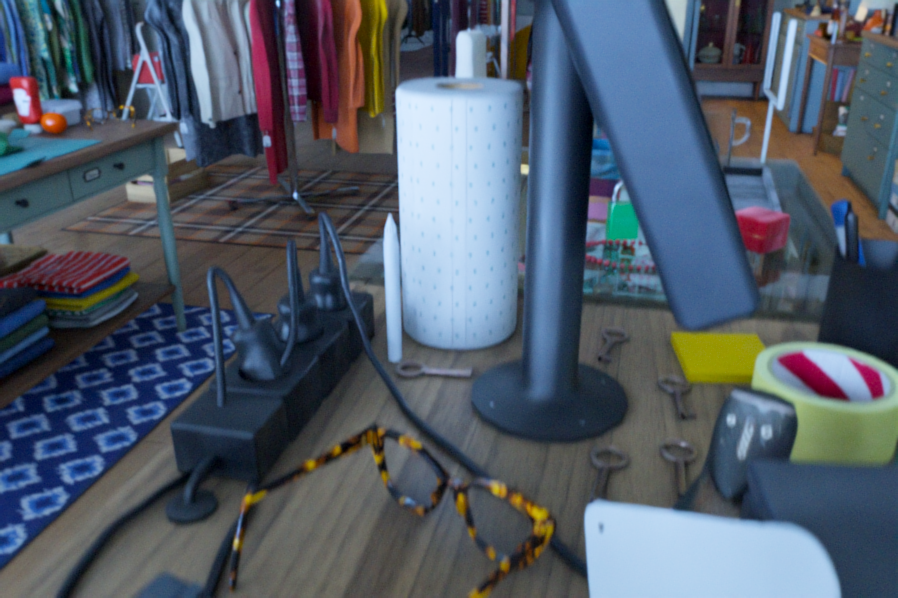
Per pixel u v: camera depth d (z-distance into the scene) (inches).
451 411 24.07
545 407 23.46
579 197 21.38
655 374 26.14
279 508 19.84
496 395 24.29
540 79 20.35
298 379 22.65
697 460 21.63
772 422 16.70
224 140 157.27
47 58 207.03
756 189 46.01
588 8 13.52
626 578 14.15
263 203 170.68
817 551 10.58
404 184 26.63
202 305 122.20
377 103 153.62
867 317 24.96
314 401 23.86
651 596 13.82
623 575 14.19
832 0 257.77
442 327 27.55
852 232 24.84
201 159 153.95
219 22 144.44
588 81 14.19
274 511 19.73
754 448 16.66
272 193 180.71
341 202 173.57
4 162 81.43
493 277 27.06
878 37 167.23
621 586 14.12
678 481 20.42
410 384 25.63
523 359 23.89
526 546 15.87
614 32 13.57
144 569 17.86
